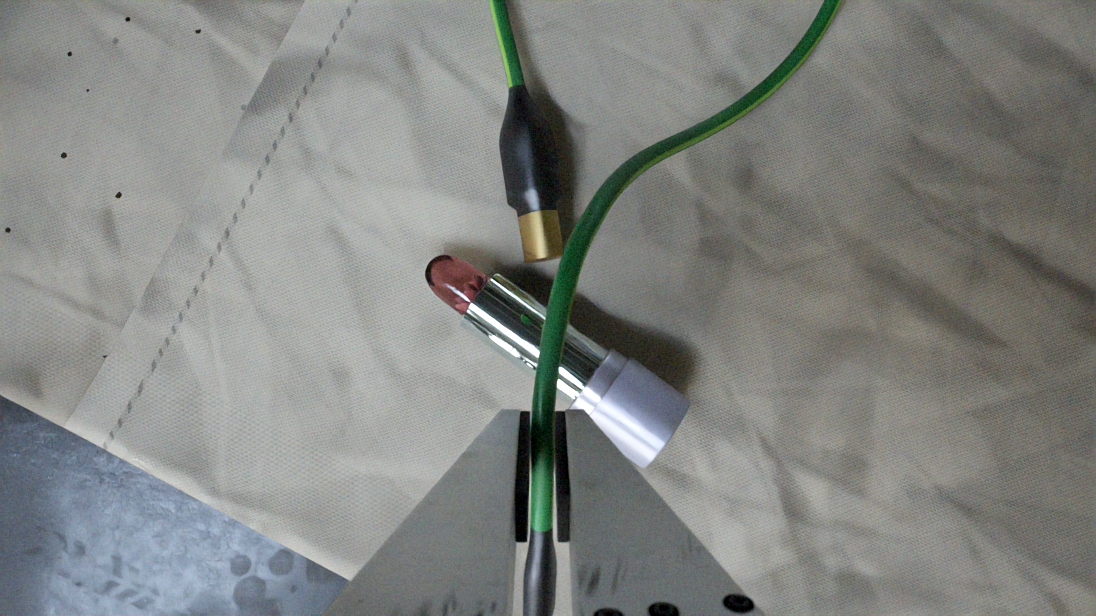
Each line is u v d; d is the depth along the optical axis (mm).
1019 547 221
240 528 981
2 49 222
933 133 227
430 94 223
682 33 226
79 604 972
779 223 224
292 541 213
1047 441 223
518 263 221
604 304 222
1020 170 227
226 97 223
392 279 220
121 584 974
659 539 110
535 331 202
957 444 222
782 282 223
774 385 222
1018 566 220
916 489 221
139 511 979
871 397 222
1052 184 227
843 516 220
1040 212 226
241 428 216
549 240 209
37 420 983
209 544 979
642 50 225
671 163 224
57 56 223
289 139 221
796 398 222
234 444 216
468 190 221
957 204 226
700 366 222
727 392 221
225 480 214
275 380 218
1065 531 221
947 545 220
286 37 223
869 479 221
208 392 217
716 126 208
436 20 224
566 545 218
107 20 223
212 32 224
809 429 221
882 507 221
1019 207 226
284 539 213
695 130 203
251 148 221
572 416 156
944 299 224
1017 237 226
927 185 226
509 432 148
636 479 129
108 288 219
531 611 166
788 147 225
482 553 107
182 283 219
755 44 227
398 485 217
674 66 225
